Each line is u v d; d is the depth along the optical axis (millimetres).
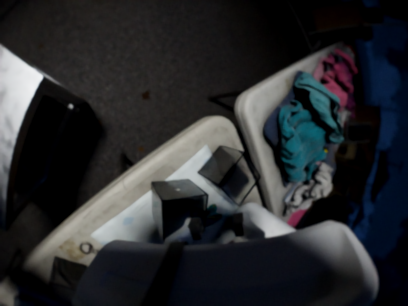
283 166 444
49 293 150
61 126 484
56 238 183
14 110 156
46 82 208
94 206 223
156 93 808
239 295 55
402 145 10836
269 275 59
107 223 237
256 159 427
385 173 4566
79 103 527
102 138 710
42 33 361
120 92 710
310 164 458
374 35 8743
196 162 307
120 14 577
